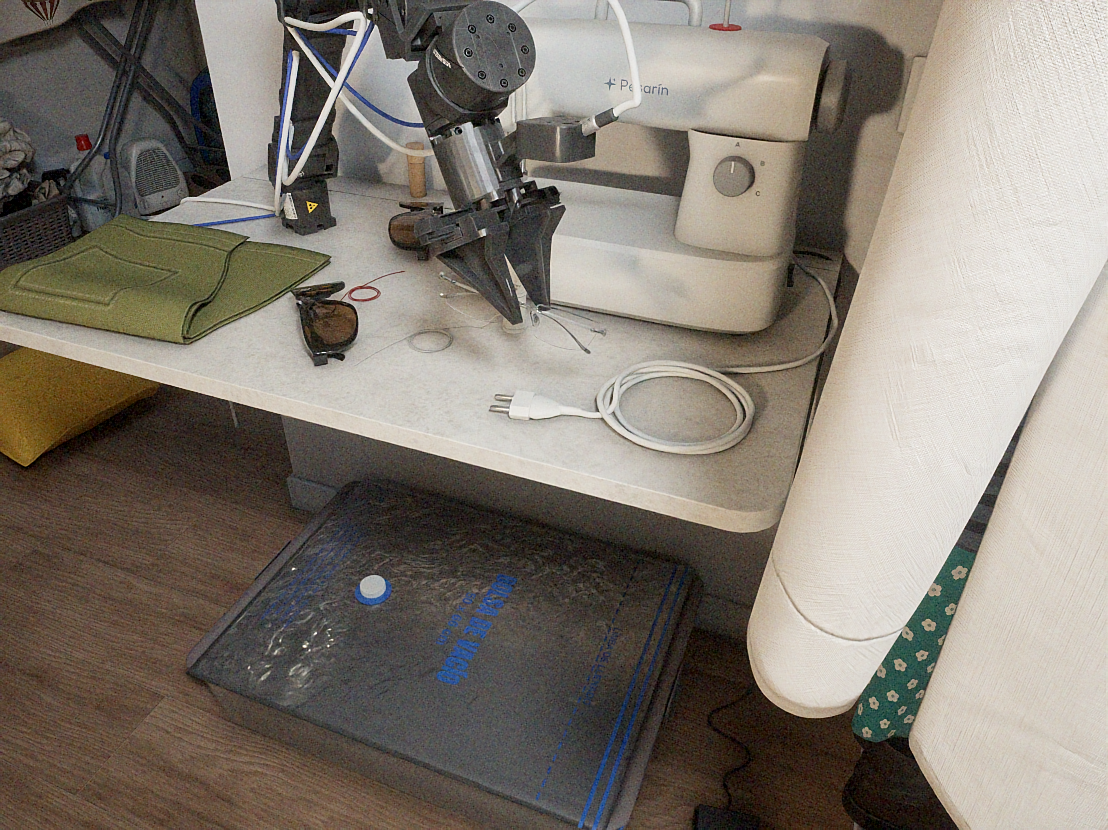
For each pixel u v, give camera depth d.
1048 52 0.212
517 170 0.630
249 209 1.148
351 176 1.261
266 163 1.308
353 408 0.745
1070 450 0.290
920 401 0.276
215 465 1.869
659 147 1.061
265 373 0.793
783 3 0.919
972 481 0.292
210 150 3.422
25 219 2.410
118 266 0.949
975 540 0.569
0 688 1.364
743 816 1.138
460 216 0.613
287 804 1.207
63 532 1.680
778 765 1.268
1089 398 0.279
